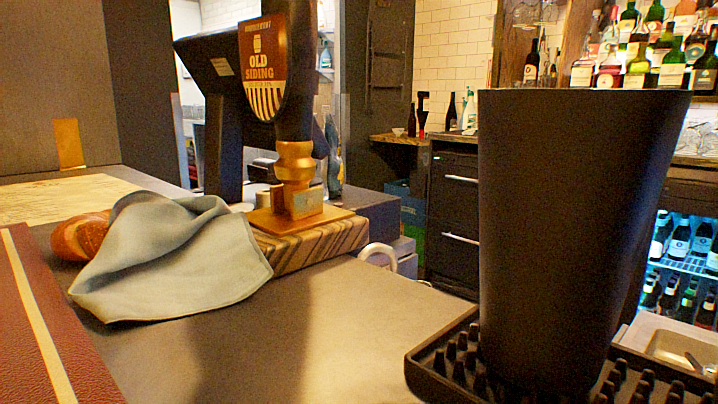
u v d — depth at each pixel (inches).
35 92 29.32
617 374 8.15
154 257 13.51
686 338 23.36
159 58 70.75
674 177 65.00
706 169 63.85
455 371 8.53
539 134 6.14
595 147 5.85
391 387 8.53
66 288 12.68
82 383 8.31
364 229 16.04
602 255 6.44
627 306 71.05
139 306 11.18
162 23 70.00
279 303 11.91
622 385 8.40
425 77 117.57
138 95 69.53
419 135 104.18
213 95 30.10
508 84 87.89
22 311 11.00
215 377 8.78
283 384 8.59
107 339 10.09
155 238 13.60
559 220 6.37
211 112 30.38
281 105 13.54
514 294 7.22
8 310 11.04
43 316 10.77
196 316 11.17
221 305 11.61
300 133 14.76
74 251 14.21
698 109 76.40
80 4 29.74
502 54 83.49
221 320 10.99
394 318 11.16
